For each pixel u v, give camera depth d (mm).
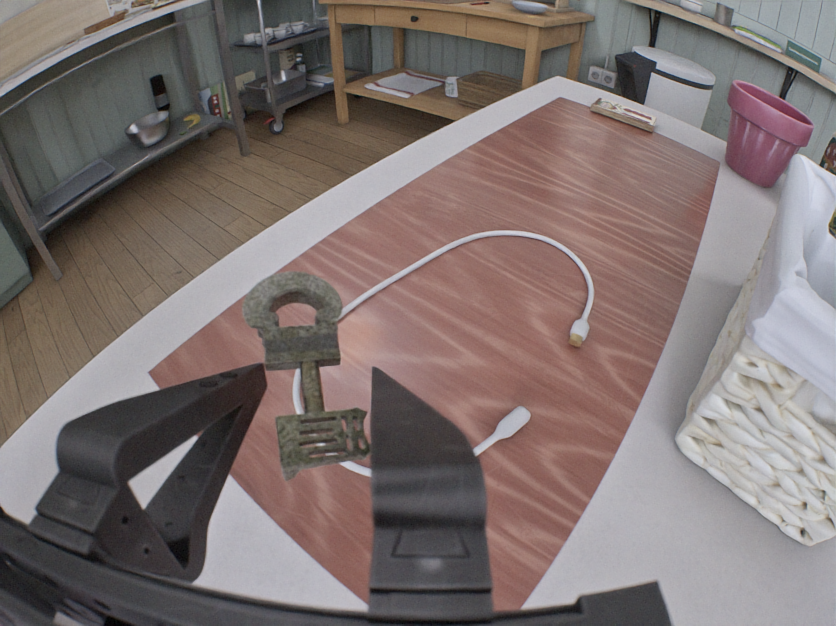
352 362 280
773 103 450
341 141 2096
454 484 69
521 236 367
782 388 150
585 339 292
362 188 420
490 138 499
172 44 1775
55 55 955
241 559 193
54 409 244
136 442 75
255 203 1725
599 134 528
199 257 1497
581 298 318
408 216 385
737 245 375
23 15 958
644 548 194
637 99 1295
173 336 294
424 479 70
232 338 292
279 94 2143
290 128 2247
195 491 102
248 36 1912
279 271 338
